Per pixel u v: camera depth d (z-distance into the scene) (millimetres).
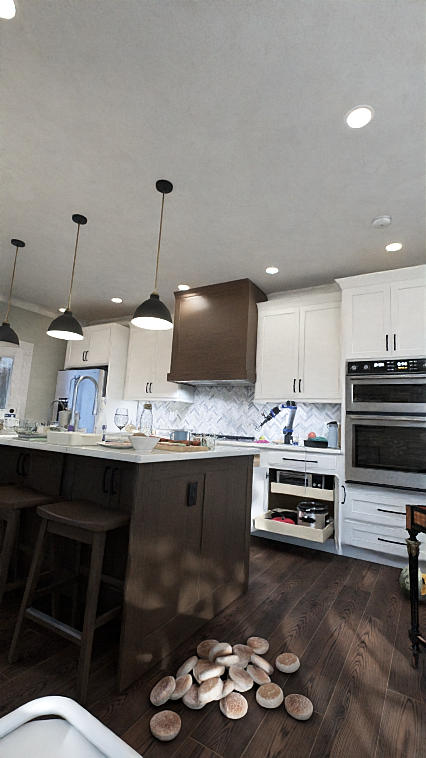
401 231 2917
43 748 310
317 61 1626
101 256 3668
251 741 1197
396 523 2866
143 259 3680
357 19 1453
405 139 2020
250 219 2873
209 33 1536
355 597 2314
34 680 1418
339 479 2835
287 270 3739
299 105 1849
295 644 1761
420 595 2241
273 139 2074
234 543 2220
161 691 1329
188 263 3711
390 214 2704
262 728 1252
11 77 1788
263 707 1348
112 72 1732
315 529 2873
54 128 2087
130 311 5415
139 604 1480
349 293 3345
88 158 2309
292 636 1829
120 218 2966
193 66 1681
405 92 1747
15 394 5095
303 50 1582
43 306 5407
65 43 1612
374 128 1960
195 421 4765
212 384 4685
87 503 1788
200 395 4789
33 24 1541
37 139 2176
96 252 3588
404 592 2309
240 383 4472
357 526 3008
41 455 2280
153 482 1586
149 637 1527
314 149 2129
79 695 1298
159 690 1338
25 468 2346
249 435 4327
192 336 4327
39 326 5433
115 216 2942
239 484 2298
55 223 3100
